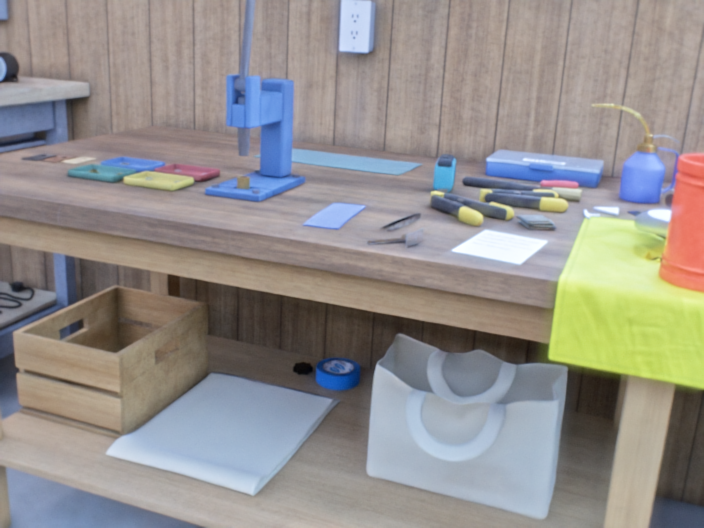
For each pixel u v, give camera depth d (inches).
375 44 76.69
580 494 62.80
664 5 66.79
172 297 78.43
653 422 43.62
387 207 55.51
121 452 64.35
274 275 50.90
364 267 45.35
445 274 43.67
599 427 73.44
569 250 47.22
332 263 46.03
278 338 89.69
